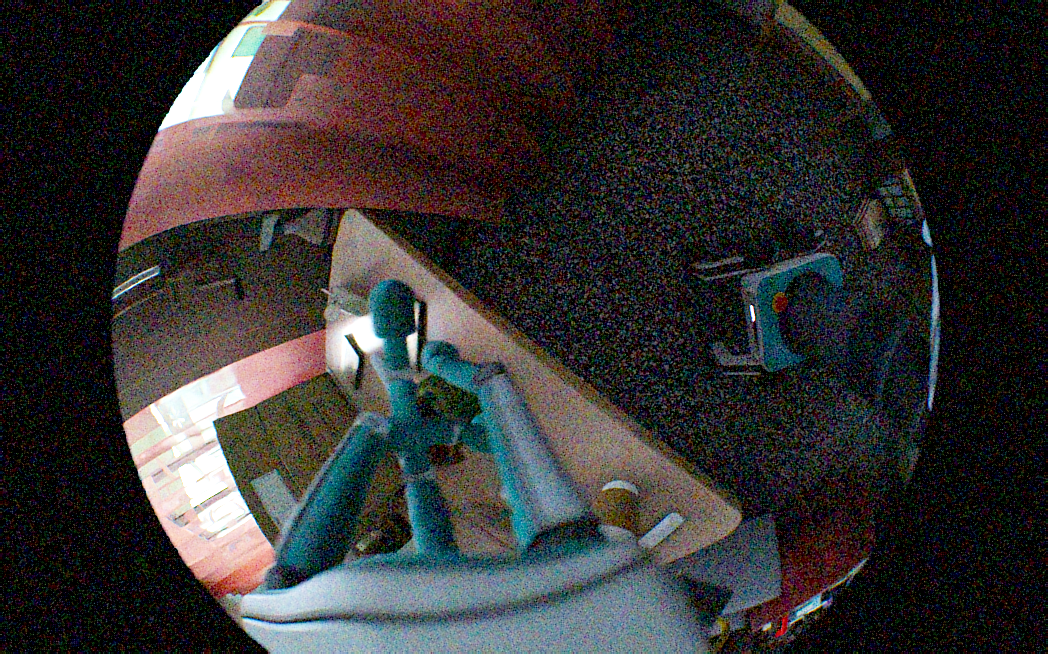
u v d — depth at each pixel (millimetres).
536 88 562
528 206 968
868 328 116
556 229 949
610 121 738
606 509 208
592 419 249
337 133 306
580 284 967
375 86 243
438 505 81
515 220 1007
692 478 215
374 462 67
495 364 104
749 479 800
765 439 743
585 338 1014
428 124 394
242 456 229
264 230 332
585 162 829
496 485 343
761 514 547
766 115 435
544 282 1026
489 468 337
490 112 503
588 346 1016
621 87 667
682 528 231
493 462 329
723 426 834
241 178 187
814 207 458
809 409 613
